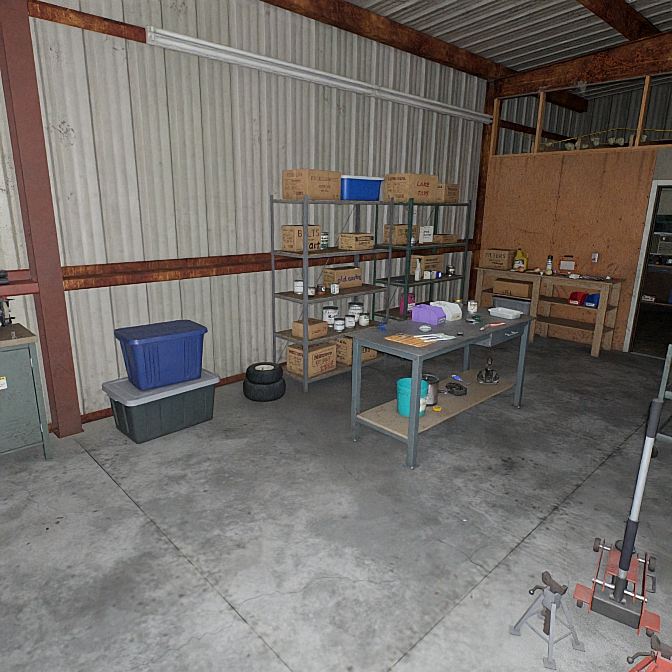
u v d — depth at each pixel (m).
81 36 3.493
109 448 3.603
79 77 3.535
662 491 3.166
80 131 3.610
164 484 3.156
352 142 5.510
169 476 3.249
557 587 1.979
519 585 2.361
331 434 3.877
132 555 2.520
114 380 3.888
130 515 2.840
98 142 3.734
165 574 2.395
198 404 3.970
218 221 4.530
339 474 3.305
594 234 6.248
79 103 3.572
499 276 6.782
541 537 2.707
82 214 3.726
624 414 4.340
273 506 2.945
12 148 3.332
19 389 3.222
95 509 2.890
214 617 2.152
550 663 1.953
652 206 5.742
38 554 2.517
